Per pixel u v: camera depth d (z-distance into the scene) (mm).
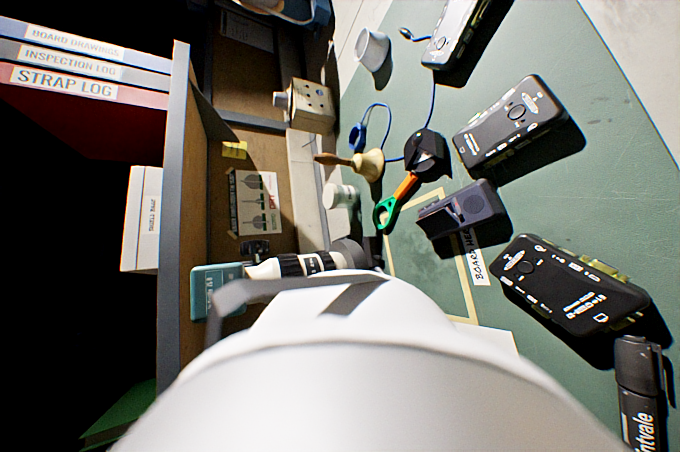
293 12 648
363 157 401
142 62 397
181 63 423
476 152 219
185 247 396
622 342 135
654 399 125
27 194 1134
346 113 545
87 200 2820
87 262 2764
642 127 131
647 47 128
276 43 958
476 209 225
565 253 160
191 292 164
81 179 2366
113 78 365
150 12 4748
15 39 309
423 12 294
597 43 146
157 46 5316
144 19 3068
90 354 2687
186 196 419
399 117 360
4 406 1626
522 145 192
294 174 775
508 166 210
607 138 146
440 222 259
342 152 581
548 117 161
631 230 139
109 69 365
